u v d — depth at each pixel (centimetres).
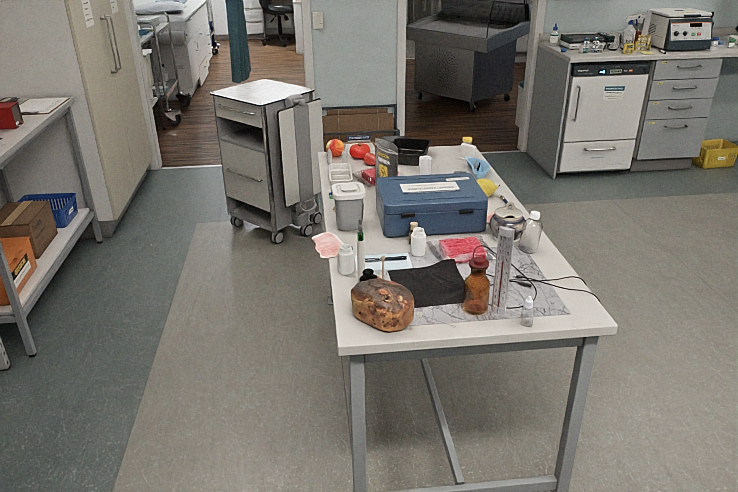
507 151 524.0
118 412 251.6
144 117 465.5
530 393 259.0
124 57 422.5
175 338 295.6
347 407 252.7
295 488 217.1
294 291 331.6
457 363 276.8
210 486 218.3
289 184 358.1
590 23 480.0
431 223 210.1
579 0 471.0
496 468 224.0
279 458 229.3
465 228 212.4
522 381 265.7
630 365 274.3
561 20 476.5
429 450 231.9
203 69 757.0
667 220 403.5
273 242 382.0
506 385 263.5
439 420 220.9
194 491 216.5
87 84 346.9
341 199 209.1
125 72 422.7
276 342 292.0
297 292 330.7
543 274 188.4
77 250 375.5
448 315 169.6
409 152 287.0
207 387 264.4
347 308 173.6
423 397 257.5
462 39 599.7
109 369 275.7
